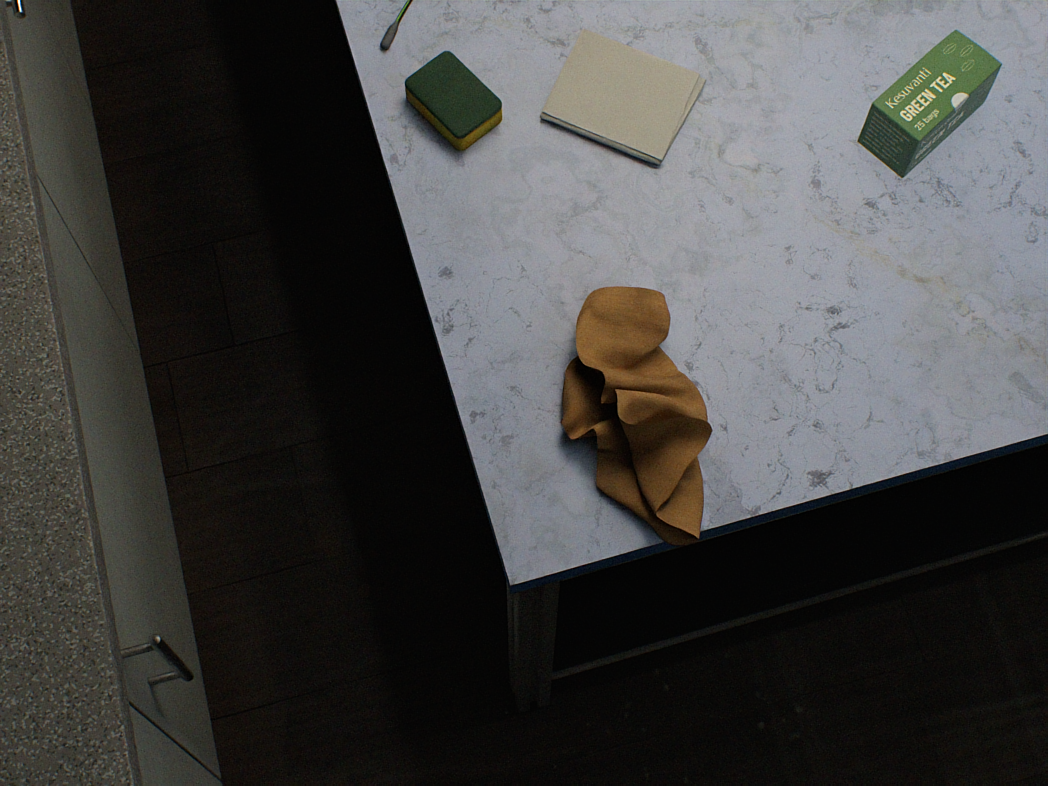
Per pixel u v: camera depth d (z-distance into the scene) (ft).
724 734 7.085
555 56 5.636
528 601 5.261
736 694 7.155
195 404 7.701
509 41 5.661
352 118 8.337
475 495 7.521
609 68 5.567
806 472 5.025
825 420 5.094
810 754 7.053
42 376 4.519
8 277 4.641
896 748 7.065
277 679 7.178
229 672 7.190
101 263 6.746
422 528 7.457
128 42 8.517
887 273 5.301
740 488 5.004
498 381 5.146
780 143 5.497
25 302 4.610
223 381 7.749
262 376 7.760
